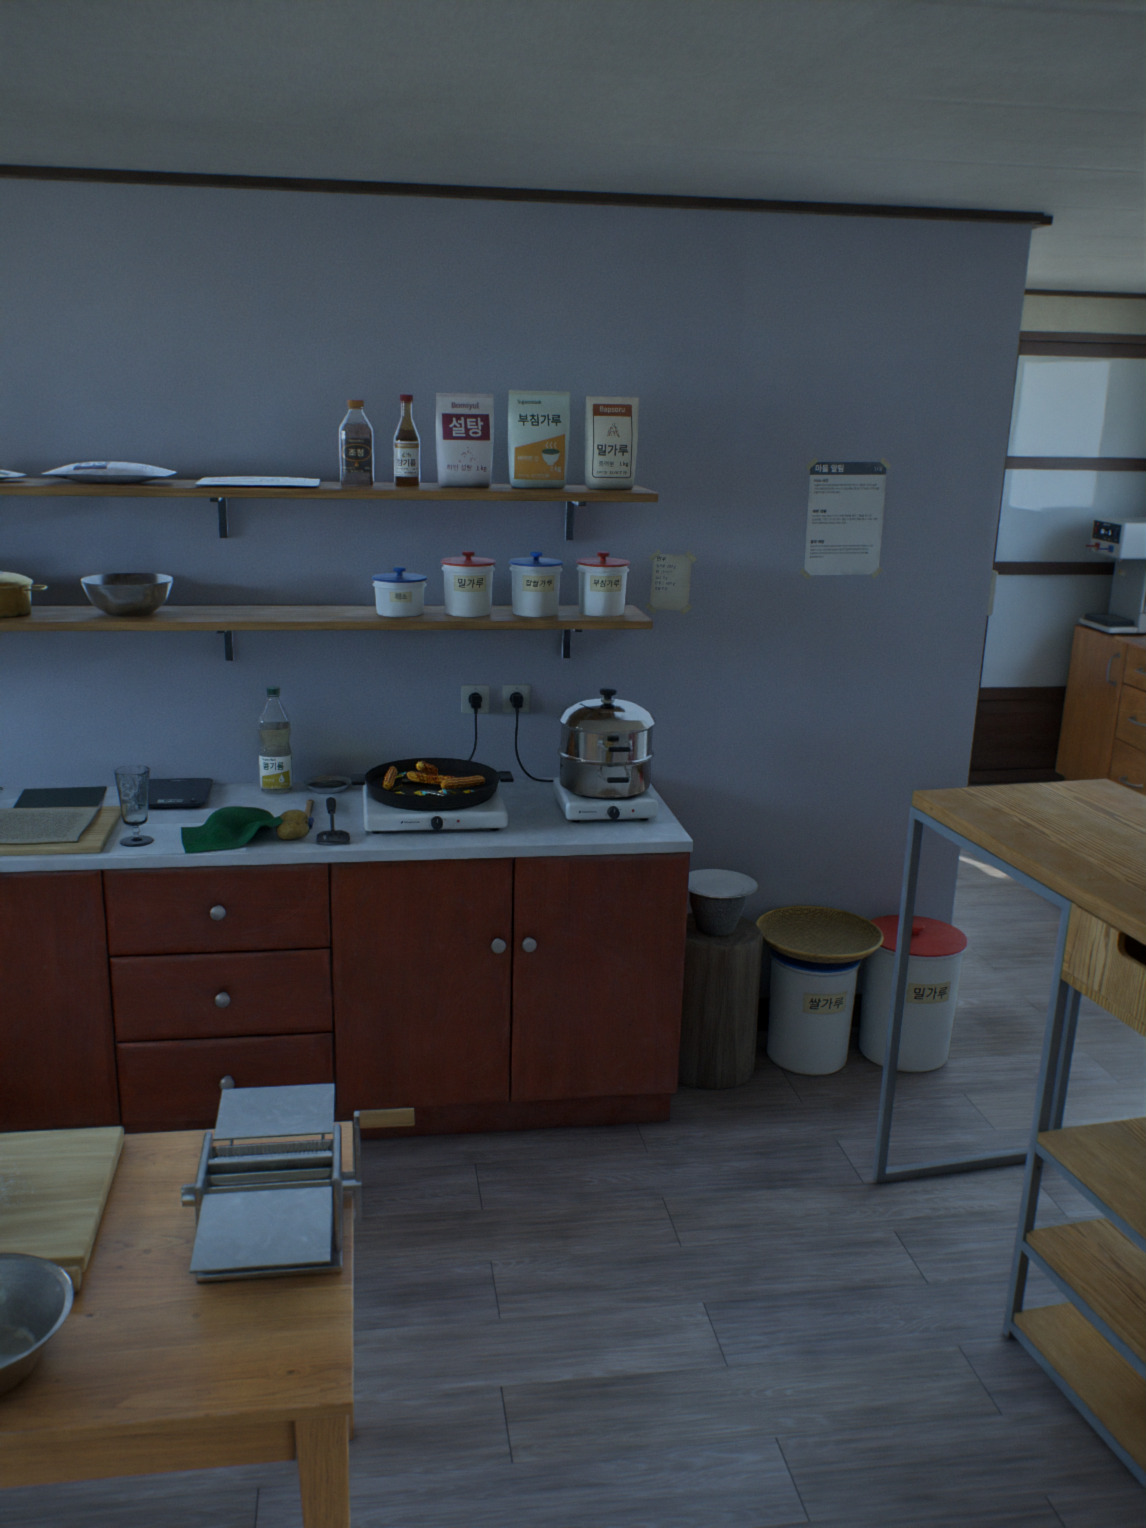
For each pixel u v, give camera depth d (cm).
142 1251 189.3
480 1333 264.1
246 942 303.6
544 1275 281.7
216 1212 178.7
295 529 331.4
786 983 362.0
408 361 324.2
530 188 311.9
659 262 326.4
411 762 338.7
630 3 158.5
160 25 173.7
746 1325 268.2
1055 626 628.1
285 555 332.9
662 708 359.1
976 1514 224.4
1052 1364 252.8
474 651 346.9
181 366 316.8
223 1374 166.4
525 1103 334.1
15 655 330.0
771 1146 331.7
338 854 299.7
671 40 175.0
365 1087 318.4
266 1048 311.7
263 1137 197.0
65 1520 218.8
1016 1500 227.4
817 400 341.7
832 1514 223.7
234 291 313.9
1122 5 154.4
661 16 163.7
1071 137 234.2
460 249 318.7
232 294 314.0
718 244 327.2
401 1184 312.3
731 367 336.1
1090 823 271.8
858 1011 394.3
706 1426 241.9
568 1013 320.9
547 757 358.1
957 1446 238.7
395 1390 248.7
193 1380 165.3
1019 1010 408.2
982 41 171.7
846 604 358.5
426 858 303.1
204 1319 176.0
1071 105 208.3
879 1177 316.6
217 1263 168.5
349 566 336.0
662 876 314.4
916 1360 259.7
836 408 343.1
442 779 325.7
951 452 350.9
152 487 300.9
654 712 359.0
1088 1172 239.8
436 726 351.1
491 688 350.4
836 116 221.1
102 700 336.3
